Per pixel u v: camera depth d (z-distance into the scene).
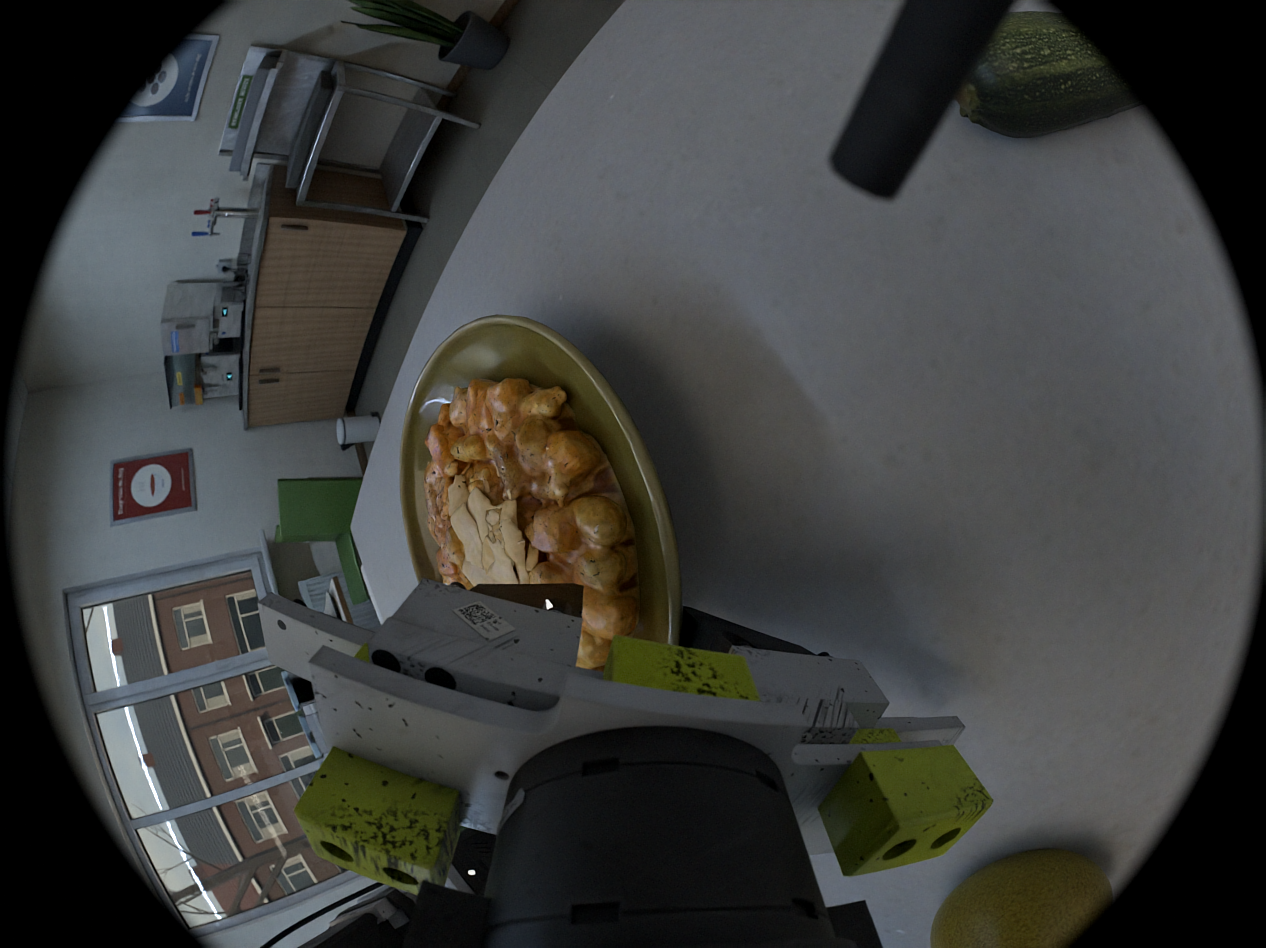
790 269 0.140
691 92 0.147
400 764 0.071
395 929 0.181
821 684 0.101
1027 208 0.084
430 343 0.305
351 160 1.772
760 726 0.069
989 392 0.106
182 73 0.664
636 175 0.172
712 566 0.179
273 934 0.913
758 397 0.157
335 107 1.129
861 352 0.131
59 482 1.119
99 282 1.094
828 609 0.150
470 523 0.211
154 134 0.799
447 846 0.065
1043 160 0.075
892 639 0.135
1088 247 0.074
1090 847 0.073
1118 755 0.075
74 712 0.770
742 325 0.156
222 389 2.144
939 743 0.081
